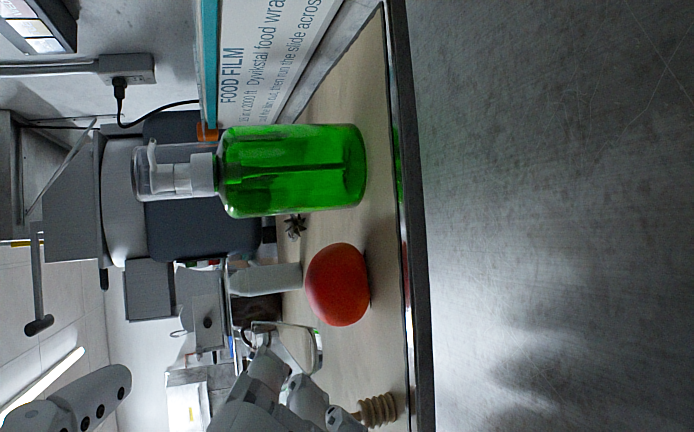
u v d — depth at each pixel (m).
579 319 0.102
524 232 0.123
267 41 0.384
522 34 0.117
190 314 1.592
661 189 0.078
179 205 0.751
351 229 0.343
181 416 4.412
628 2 0.082
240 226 0.789
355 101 0.315
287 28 0.363
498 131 0.132
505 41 0.125
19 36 0.498
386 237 0.274
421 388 0.246
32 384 2.666
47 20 0.474
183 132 0.759
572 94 0.101
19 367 2.539
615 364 0.091
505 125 0.129
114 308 4.863
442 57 0.162
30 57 0.661
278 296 0.741
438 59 0.165
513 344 0.130
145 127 0.741
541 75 0.111
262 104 0.587
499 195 0.134
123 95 0.741
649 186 0.081
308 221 0.497
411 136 0.251
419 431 0.244
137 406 4.888
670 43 0.074
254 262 1.272
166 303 0.792
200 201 0.765
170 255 0.746
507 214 0.131
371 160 0.291
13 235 0.877
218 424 0.083
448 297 0.170
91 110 1.003
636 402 0.085
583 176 0.099
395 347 0.269
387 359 0.283
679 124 0.073
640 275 0.084
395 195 0.256
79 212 0.751
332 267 0.287
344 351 0.383
